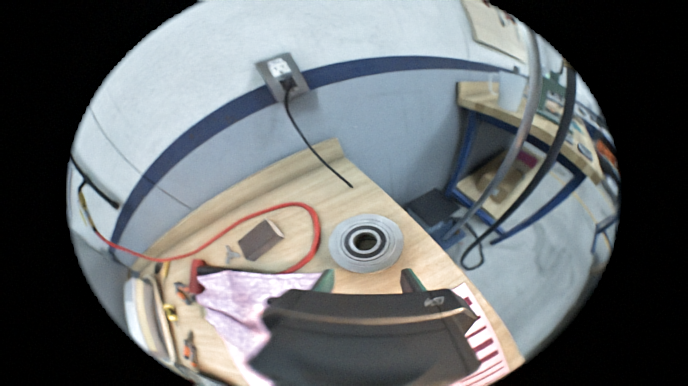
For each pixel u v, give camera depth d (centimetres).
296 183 42.9
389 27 17.4
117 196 16.7
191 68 12.3
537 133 22.0
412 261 21.8
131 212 23.2
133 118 10.7
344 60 24.8
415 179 77.4
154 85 9.3
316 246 27.1
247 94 23.9
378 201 31.7
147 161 20.3
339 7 10.3
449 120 52.8
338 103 34.1
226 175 36.4
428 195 71.3
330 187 38.1
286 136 36.1
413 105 41.7
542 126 20.0
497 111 31.6
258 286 23.3
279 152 38.7
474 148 81.0
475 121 46.7
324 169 43.8
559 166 75.4
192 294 21.3
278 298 6.9
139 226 27.8
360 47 22.4
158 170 23.9
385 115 41.8
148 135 16.6
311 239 29.5
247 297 21.1
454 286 16.7
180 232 38.0
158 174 24.5
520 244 63.0
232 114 25.8
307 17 12.0
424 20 14.1
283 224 34.0
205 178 33.6
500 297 47.0
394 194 80.1
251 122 29.4
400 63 28.3
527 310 27.5
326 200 35.6
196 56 10.4
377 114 40.6
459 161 71.2
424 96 39.9
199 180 33.0
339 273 23.5
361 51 23.4
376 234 22.0
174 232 36.5
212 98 20.7
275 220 35.5
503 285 51.6
